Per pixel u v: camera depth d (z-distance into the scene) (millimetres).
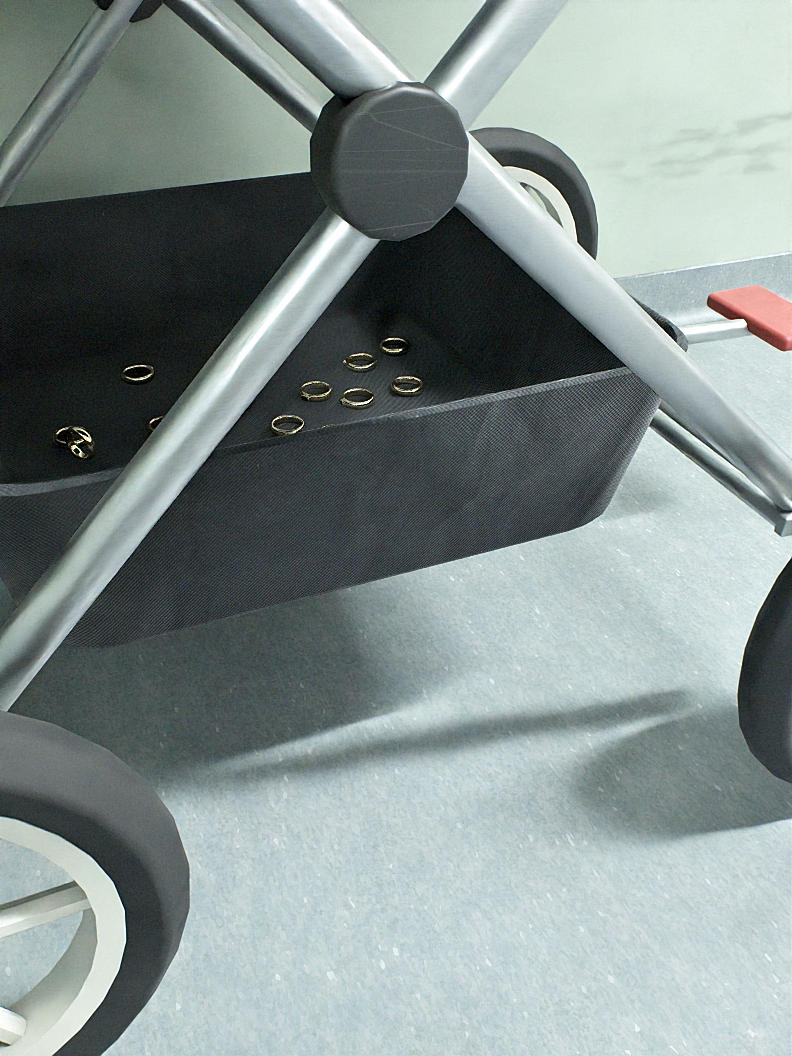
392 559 536
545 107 985
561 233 400
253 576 502
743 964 535
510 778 634
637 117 1027
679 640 739
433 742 657
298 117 770
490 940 545
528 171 924
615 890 570
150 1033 502
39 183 854
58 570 394
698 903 564
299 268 365
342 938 545
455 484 515
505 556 817
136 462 386
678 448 619
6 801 356
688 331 748
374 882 573
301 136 913
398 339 763
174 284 752
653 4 969
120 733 660
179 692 691
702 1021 510
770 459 516
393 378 724
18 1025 445
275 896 565
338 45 324
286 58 873
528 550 824
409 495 507
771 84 1064
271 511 477
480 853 589
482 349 723
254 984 523
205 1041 499
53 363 735
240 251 762
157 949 430
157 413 680
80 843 384
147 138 866
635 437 550
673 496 889
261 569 501
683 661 721
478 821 607
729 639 740
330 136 341
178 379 719
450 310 760
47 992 451
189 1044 498
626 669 714
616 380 509
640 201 1082
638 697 692
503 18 344
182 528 462
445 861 585
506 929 550
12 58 798
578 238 984
